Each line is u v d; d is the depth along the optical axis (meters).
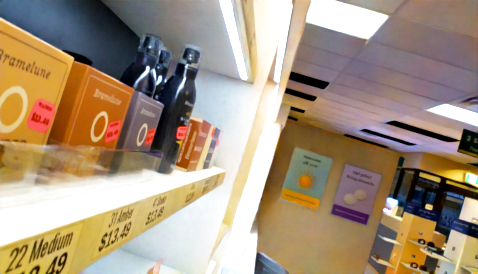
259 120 1.807
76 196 0.197
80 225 0.165
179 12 0.479
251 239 3.606
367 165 4.601
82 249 0.174
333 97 5.997
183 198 0.397
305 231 4.615
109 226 0.202
